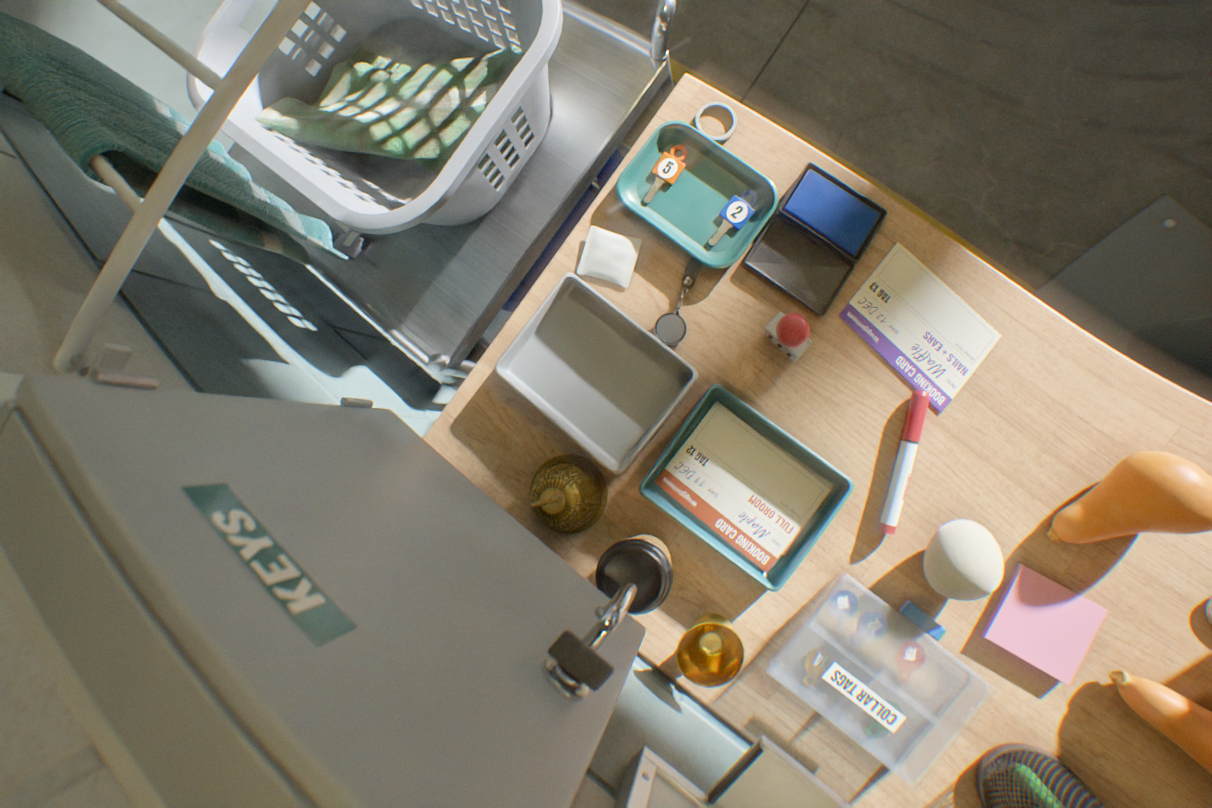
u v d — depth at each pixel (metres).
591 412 0.667
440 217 0.832
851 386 0.596
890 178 1.414
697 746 0.503
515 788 0.220
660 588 0.522
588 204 1.478
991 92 1.358
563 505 0.598
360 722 0.207
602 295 0.691
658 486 0.631
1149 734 0.463
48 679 0.215
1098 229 1.233
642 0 1.692
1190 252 1.160
